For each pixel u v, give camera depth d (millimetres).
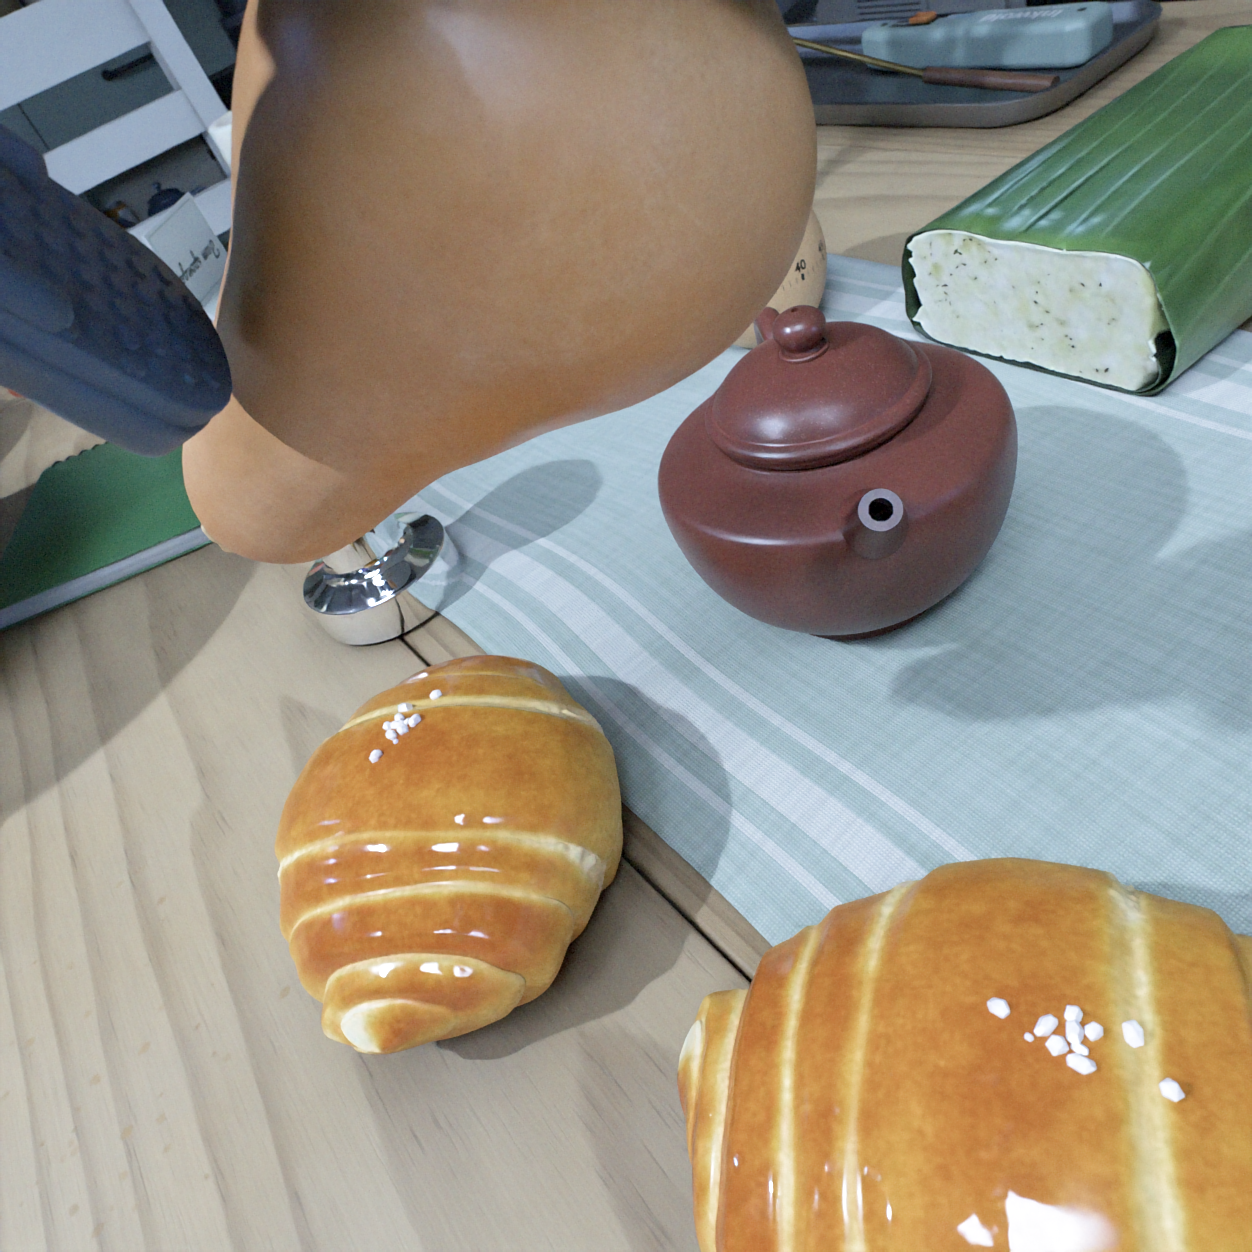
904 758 253
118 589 461
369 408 125
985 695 259
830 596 248
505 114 90
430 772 232
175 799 336
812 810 250
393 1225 210
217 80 2572
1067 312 327
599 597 340
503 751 234
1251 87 351
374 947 216
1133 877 212
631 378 114
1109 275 306
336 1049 245
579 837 227
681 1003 225
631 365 111
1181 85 369
